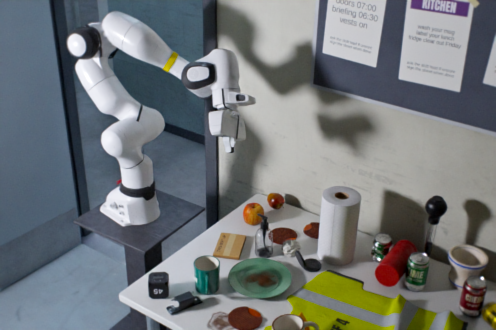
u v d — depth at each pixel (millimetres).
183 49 4212
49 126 2982
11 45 2689
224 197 2634
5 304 2977
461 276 1972
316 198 2352
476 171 1945
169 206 2401
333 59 2057
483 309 1864
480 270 1944
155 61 2078
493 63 1768
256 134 2397
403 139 2046
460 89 1853
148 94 4578
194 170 4131
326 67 2084
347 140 2172
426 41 1854
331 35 2026
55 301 3003
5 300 3001
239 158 2497
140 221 2287
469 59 1803
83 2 7638
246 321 1854
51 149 3034
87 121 4738
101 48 2060
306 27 2090
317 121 2213
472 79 1821
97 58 2128
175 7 4108
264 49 2222
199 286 1946
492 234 1998
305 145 2284
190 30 4112
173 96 4440
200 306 1913
